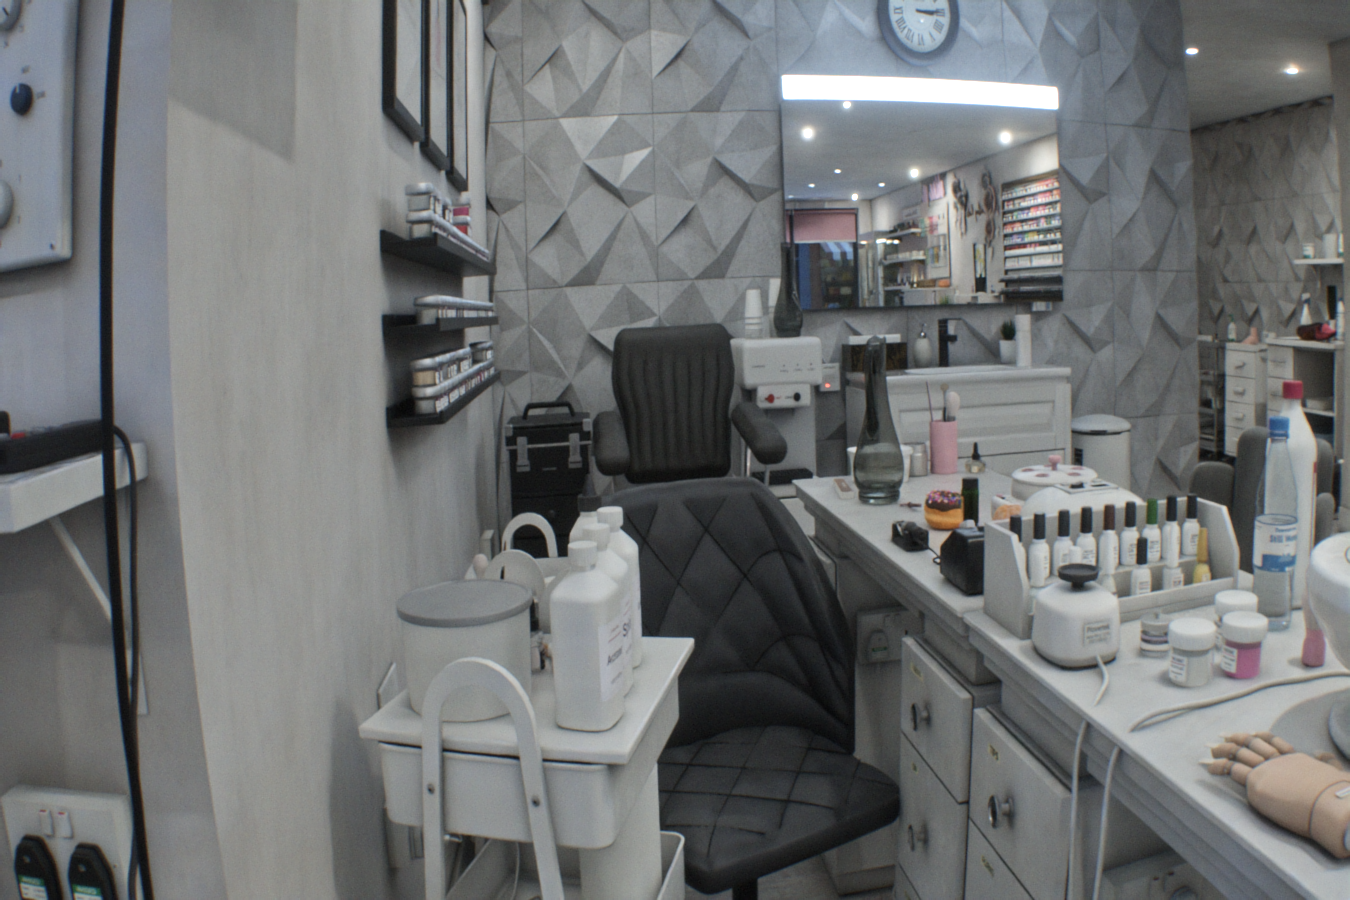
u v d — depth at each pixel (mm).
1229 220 7489
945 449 2401
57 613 759
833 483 2337
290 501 1115
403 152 1970
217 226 878
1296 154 6409
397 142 1900
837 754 1817
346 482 1412
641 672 1325
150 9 733
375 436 1638
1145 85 4143
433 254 1931
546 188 3903
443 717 1170
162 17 735
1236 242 7411
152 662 773
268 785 952
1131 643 1134
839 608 1951
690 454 3544
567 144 3902
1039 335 4168
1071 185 4160
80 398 750
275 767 982
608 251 3967
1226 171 7444
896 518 1956
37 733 764
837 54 4003
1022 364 3853
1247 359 6733
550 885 1095
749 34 3957
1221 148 7494
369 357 1608
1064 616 1079
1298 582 1142
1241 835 668
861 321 4088
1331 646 749
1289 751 720
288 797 1018
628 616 1257
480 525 3287
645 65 3922
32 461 604
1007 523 1309
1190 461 4304
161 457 763
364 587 1497
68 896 741
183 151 783
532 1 3856
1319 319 6309
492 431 3882
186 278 797
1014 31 4068
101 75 732
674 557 1968
